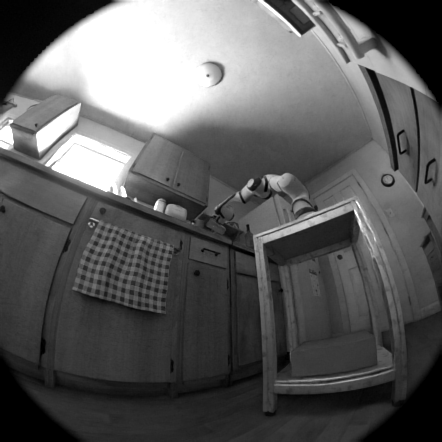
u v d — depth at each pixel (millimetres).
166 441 187
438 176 179
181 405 417
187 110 1551
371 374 229
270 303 557
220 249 1020
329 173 2119
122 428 192
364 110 1196
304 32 439
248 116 1621
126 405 326
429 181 226
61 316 369
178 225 880
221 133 1824
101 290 464
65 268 459
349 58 200
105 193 668
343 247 741
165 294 626
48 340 297
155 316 609
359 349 321
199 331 695
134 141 1743
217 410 394
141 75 1121
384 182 1339
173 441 192
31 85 640
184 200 1498
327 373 345
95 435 119
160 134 1791
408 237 1021
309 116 1524
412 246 962
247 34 813
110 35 627
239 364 727
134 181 1268
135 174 1192
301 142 1855
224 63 1098
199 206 1574
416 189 356
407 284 906
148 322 579
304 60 961
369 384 210
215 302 826
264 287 591
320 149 1902
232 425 290
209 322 749
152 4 452
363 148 1665
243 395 527
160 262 680
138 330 537
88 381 316
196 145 1966
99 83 1065
